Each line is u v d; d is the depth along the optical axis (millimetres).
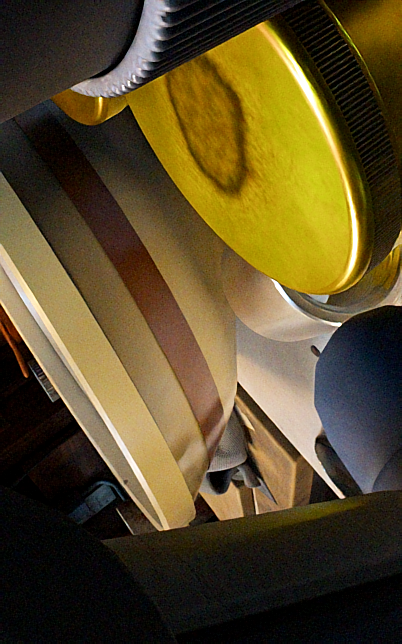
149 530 1063
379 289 180
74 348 203
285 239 129
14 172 218
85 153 238
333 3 103
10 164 220
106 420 207
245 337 358
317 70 99
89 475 1602
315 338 282
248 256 149
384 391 68
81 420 375
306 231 120
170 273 236
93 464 1582
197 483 253
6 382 1390
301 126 104
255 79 109
